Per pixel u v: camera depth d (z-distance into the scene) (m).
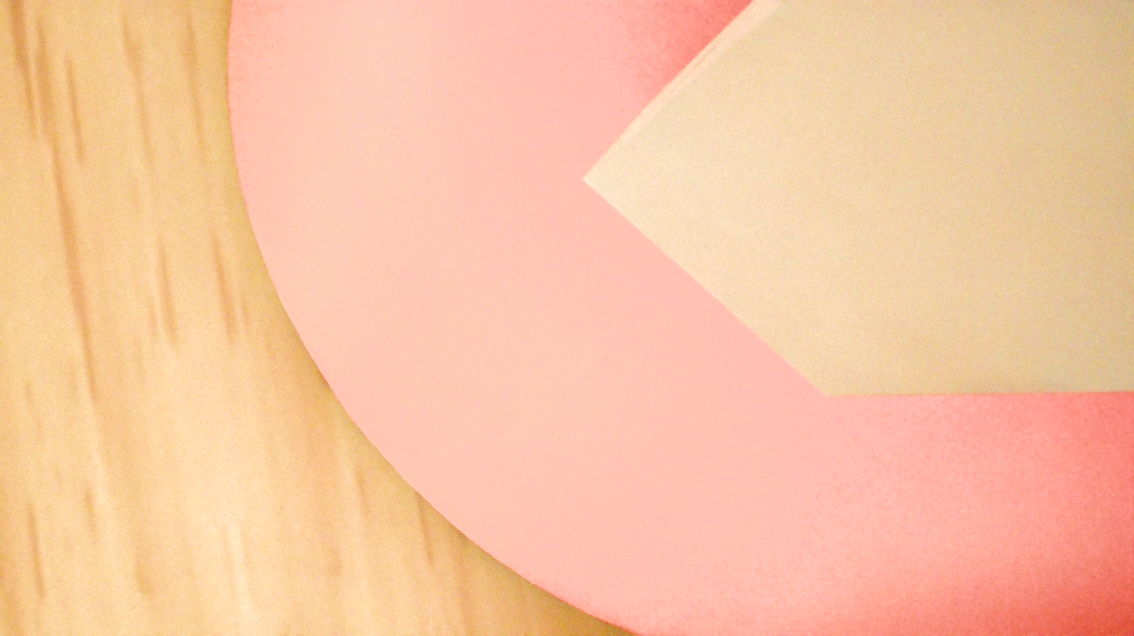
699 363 0.102
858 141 0.055
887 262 0.062
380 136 0.112
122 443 0.139
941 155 0.051
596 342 0.107
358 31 0.108
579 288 0.104
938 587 0.114
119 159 0.146
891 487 0.102
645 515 0.121
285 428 0.144
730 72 0.058
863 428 0.098
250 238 0.148
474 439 0.128
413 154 0.110
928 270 0.060
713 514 0.116
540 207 0.101
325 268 0.131
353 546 0.142
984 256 0.055
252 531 0.140
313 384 0.146
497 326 0.114
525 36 0.093
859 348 0.074
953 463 0.097
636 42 0.086
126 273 0.144
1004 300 0.057
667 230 0.080
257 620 0.138
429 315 0.120
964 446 0.095
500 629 0.144
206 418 0.142
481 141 0.102
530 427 0.121
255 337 0.145
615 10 0.086
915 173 0.053
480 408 0.124
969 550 0.106
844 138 0.055
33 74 0.146
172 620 0.136
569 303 0.106
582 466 0.120
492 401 0.122
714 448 0.108
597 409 0.113
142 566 0.137
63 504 0.136
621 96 0.090
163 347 0.143
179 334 0.143
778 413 0.101
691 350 0.101
